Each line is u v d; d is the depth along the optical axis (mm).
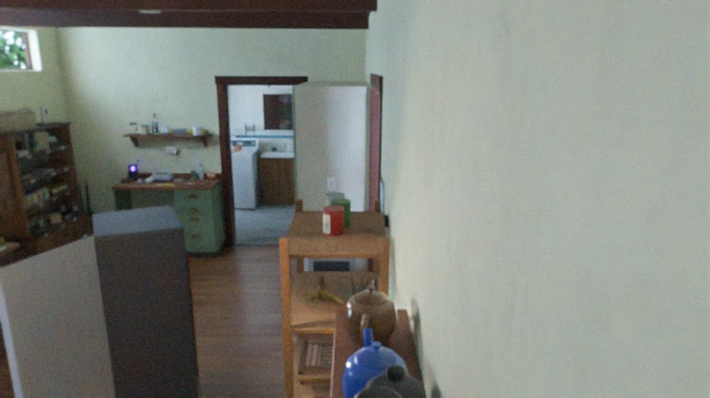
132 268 2944
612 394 328
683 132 259
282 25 4831
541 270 450
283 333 2033
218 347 4239
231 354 4137
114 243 2867
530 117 480
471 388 707
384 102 2567
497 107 588
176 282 3080
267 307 4949
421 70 1223
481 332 655
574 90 385
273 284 5472
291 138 8768
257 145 8604
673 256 267
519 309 508
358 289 2338
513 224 528
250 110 8647
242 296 5182
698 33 248
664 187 274
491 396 607
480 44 666
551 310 428
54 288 2610
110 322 2958
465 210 749
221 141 6241
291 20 4819
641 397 295
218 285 5439
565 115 401
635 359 302
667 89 272
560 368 409
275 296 5187
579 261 376
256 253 6378
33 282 2498
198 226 6069
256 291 5299
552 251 426
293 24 4829
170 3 3279
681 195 260
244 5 3284
